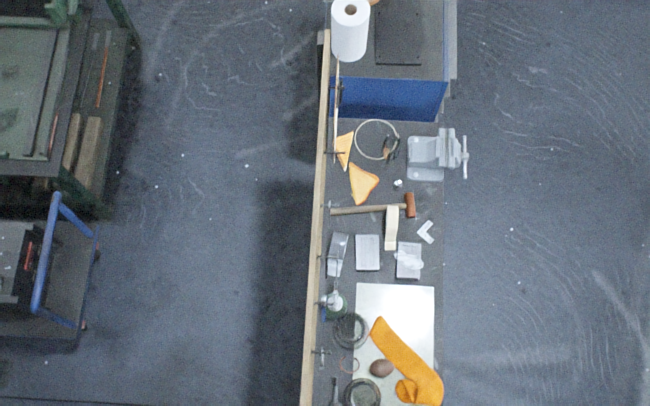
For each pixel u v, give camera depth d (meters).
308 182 3.205
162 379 2.904
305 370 1.528
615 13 3.514
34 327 2.645
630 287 3.033
